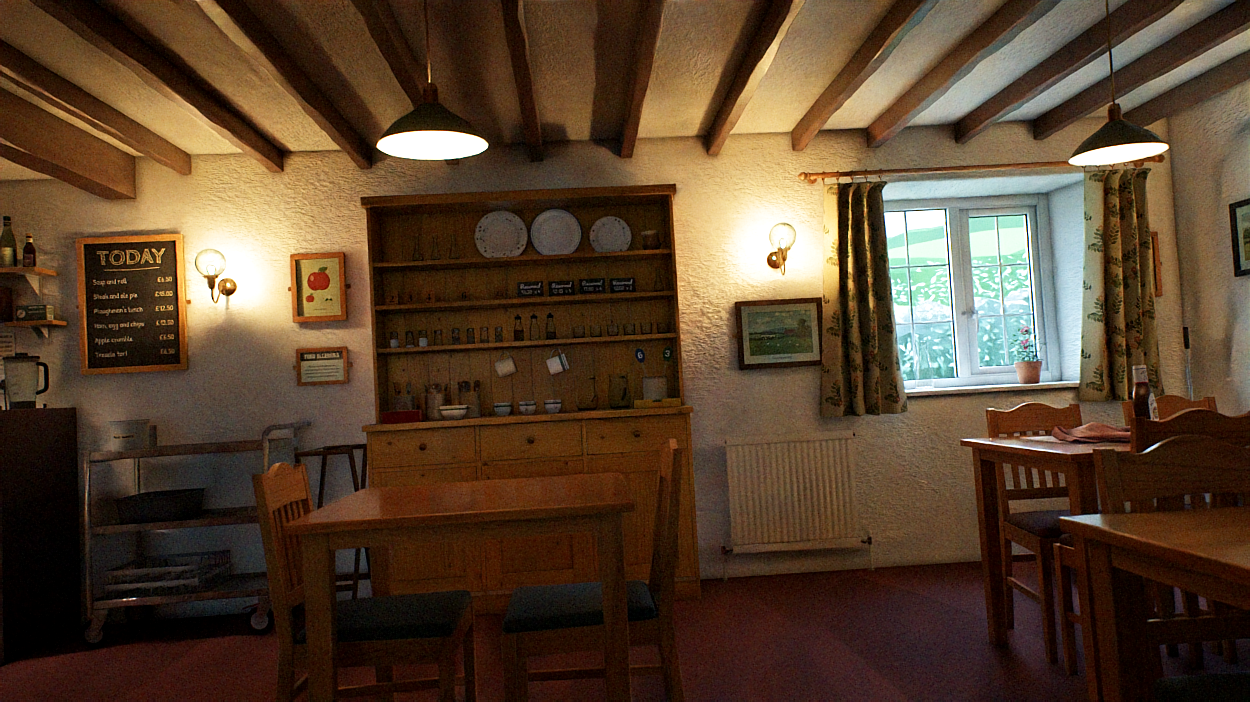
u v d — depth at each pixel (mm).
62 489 4606
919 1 3155
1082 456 2806
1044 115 5007
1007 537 3626
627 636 2240
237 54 3532
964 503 5018
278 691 2382
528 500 2364
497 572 4406
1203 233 4937
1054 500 5046
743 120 4785
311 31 3354
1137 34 3894
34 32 3255
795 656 3473
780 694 3068
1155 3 3359
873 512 4986
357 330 4875
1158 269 5112
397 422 4420
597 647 2399
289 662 2386
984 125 4762
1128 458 1796
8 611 4148
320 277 4861
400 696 3276
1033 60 4128
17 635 4204
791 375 4997
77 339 4786
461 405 4473
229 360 4827
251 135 4425
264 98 4046
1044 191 5437
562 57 3736
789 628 3864
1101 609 1609
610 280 4843
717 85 4207
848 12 3453
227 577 4664
